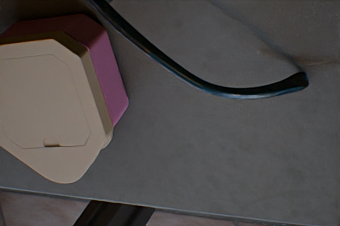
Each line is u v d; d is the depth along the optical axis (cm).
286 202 38.5
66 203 170.4
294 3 33.7
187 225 162.3
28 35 35.8
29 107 36.8
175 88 37.6
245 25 34.9
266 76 35.8
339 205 37.6
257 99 36.4
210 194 39.8
